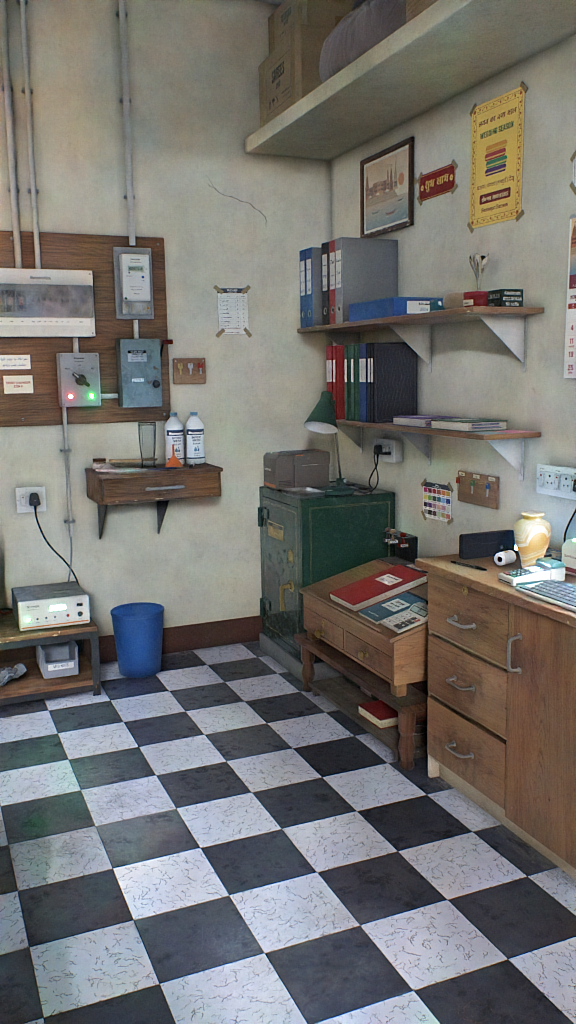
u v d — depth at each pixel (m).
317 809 2.697
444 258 3.395
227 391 4.165
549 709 2.272
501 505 3.177
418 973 1.957
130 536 4.073
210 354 4.109
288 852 2.459
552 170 2.799
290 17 3.643
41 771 2.988
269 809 2.702
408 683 3.093
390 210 3.728
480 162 3.137
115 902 2.240
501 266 3.074
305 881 2.318
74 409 3.878
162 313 3.976
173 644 4.225
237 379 4.177
